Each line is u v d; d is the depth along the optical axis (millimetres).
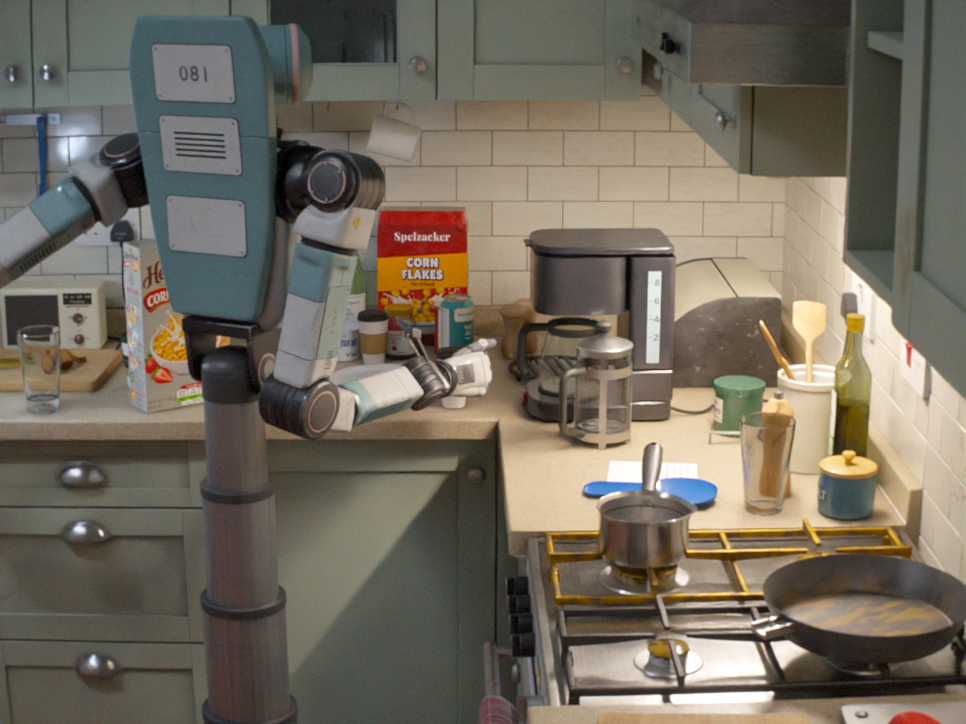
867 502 2703
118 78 3361
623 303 3157
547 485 2874
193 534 3318
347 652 3403
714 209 3784
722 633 2240
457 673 3421
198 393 3311
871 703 2088
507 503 2795
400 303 3654
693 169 3758
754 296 3386
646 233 3240
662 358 3175
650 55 3603
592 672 2225
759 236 3805
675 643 2249
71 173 2741
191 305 2696
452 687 3429
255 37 2497
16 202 3735
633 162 3752
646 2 2276
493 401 3338
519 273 3812
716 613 2365
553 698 2137
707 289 3489
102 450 3267
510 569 3354
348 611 3378
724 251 3810
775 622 2179
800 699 2141
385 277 3699
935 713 2009
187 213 2651
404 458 3287
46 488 3286
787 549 2525
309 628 3386
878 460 2872
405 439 3235
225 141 2578
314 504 3316
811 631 2141
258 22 3339
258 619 2815
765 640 2244
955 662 2235
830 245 3337
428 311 3715
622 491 2821
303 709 3435
